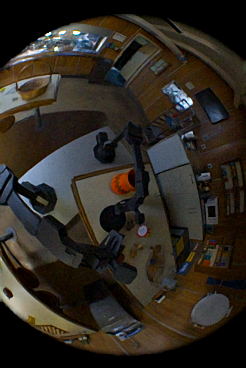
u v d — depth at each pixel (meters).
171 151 1.604
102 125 1.589
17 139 0.707
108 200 0.649
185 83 1.106
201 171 1.664
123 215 0.597
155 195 0.912
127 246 0.656
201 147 1.539
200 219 1.425
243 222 0.945
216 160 1.356
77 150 0.684
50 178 0.544
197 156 1.658
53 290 0.564
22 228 0.660
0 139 0.473
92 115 1.500
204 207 1.456
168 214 2.104
